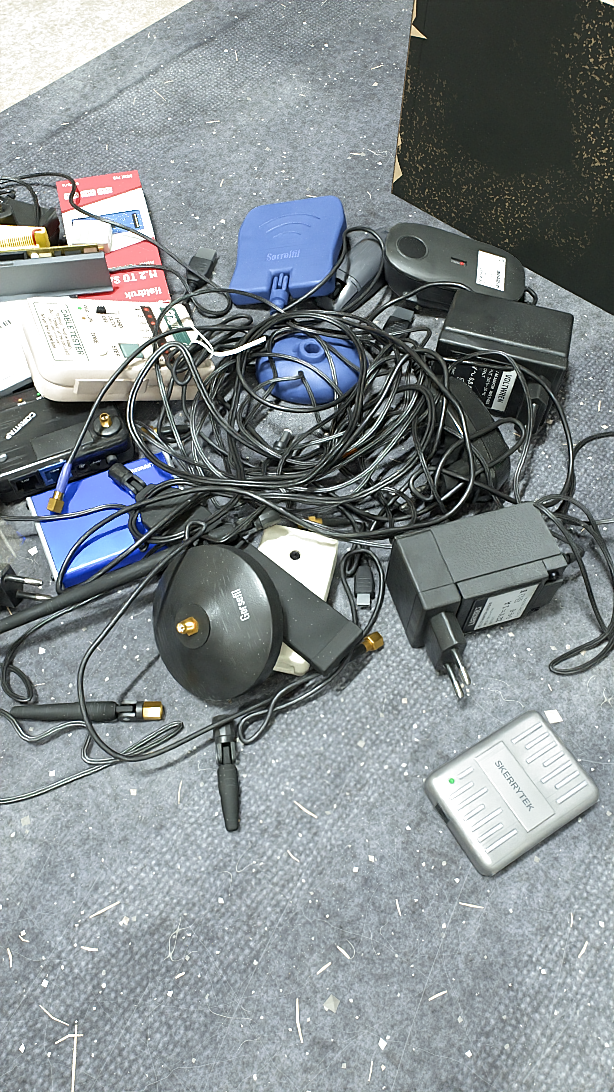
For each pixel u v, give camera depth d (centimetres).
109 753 38.0
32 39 71.4
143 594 45.0
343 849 38.7
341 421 49.9
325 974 36.1
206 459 46.3
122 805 39.5
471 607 40.7
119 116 65.6
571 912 37.5
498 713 42.0
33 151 63.3
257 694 42.3
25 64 69.7
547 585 41.4
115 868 38.1
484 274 53.9
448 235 54.8
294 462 47.0
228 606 38.8
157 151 63.6
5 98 67.4
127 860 38.3
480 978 36.2
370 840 38.9
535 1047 35.0
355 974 36.2
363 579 44.8
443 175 57.1
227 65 69.2
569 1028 35.3
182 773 40.3
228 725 40.5
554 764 39.1
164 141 64.2
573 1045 35.0
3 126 64.7
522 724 40.0
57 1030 35.0
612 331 55.2
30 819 39.1
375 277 54.1
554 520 41.8
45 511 45.9
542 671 43.2
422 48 52.0
